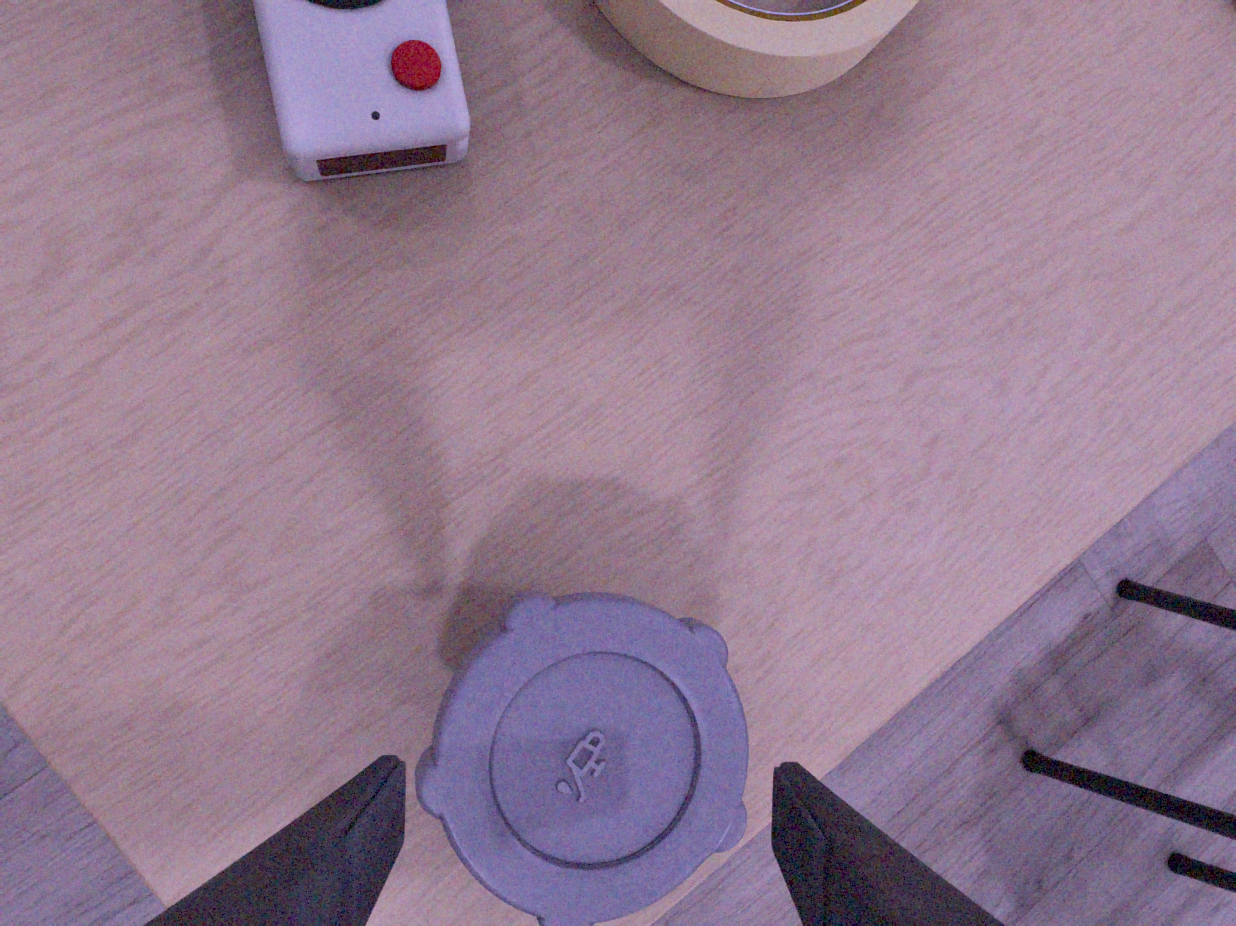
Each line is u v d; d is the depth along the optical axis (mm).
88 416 207
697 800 186
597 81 235
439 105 204
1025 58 263
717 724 187
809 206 247
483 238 227
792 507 243
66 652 204
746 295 242
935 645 250
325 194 220
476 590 224
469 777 176
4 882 849
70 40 209
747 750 189
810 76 235
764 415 242
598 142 235
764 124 245
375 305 221
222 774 210
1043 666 1093
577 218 233
